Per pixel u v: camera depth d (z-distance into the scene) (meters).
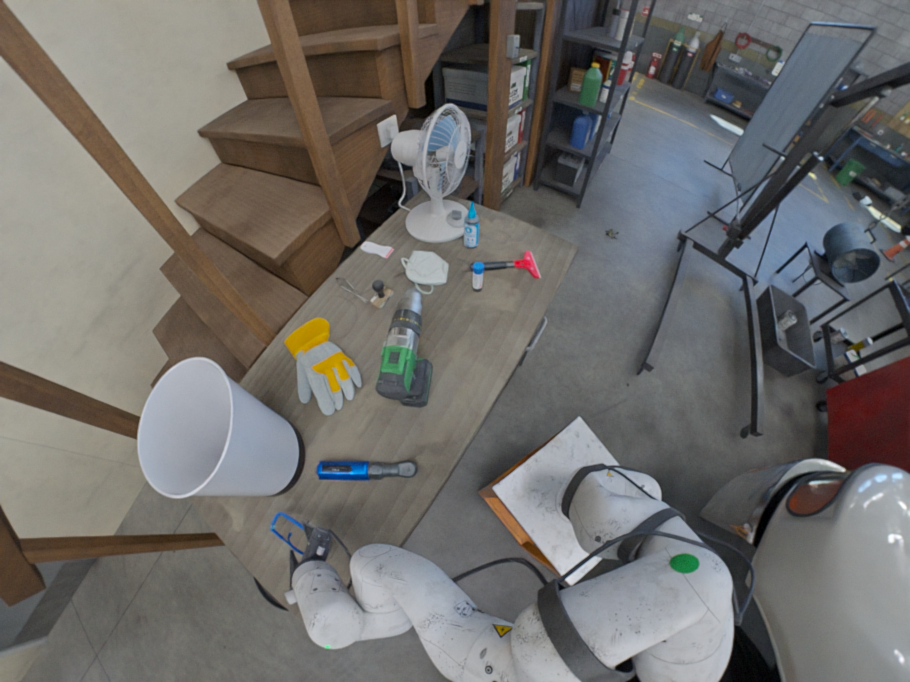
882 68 2.022
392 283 0.862
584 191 2.103
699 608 0.136
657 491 0.418
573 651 0.138
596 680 0.124
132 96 0.619
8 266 0.500
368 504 0.601
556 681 0.131
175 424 0.461
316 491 0.612
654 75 4.895
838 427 1.101
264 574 0.515
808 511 0.412
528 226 0.955
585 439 0.763
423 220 0.937
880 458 0.781
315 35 0.796
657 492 0.417
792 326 1.608
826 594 0.260
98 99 0.534
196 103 0.837
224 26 0.720
